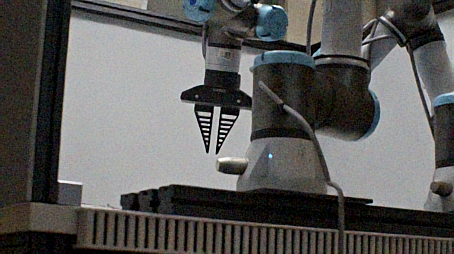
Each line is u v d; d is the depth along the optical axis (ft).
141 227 3.073
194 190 3.375
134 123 6.936
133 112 6.947
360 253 3.600
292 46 7.823
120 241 3.019
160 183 6.975
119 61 6.951
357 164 7.230
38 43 3.079
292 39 8.502
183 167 7.115
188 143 7.178
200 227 3.204
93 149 6.703
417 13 4.822
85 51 6.800
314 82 3.950
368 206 3.846
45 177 3.032
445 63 5.046
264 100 3.880
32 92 3.057
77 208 3.018
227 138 7.395
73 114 6.658
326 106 3.992
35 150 3.007
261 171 3.789
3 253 3.381
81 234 2.993
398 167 6.785
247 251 3.298
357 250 3.594
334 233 3.545
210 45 5.019
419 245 3.795
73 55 6.737
